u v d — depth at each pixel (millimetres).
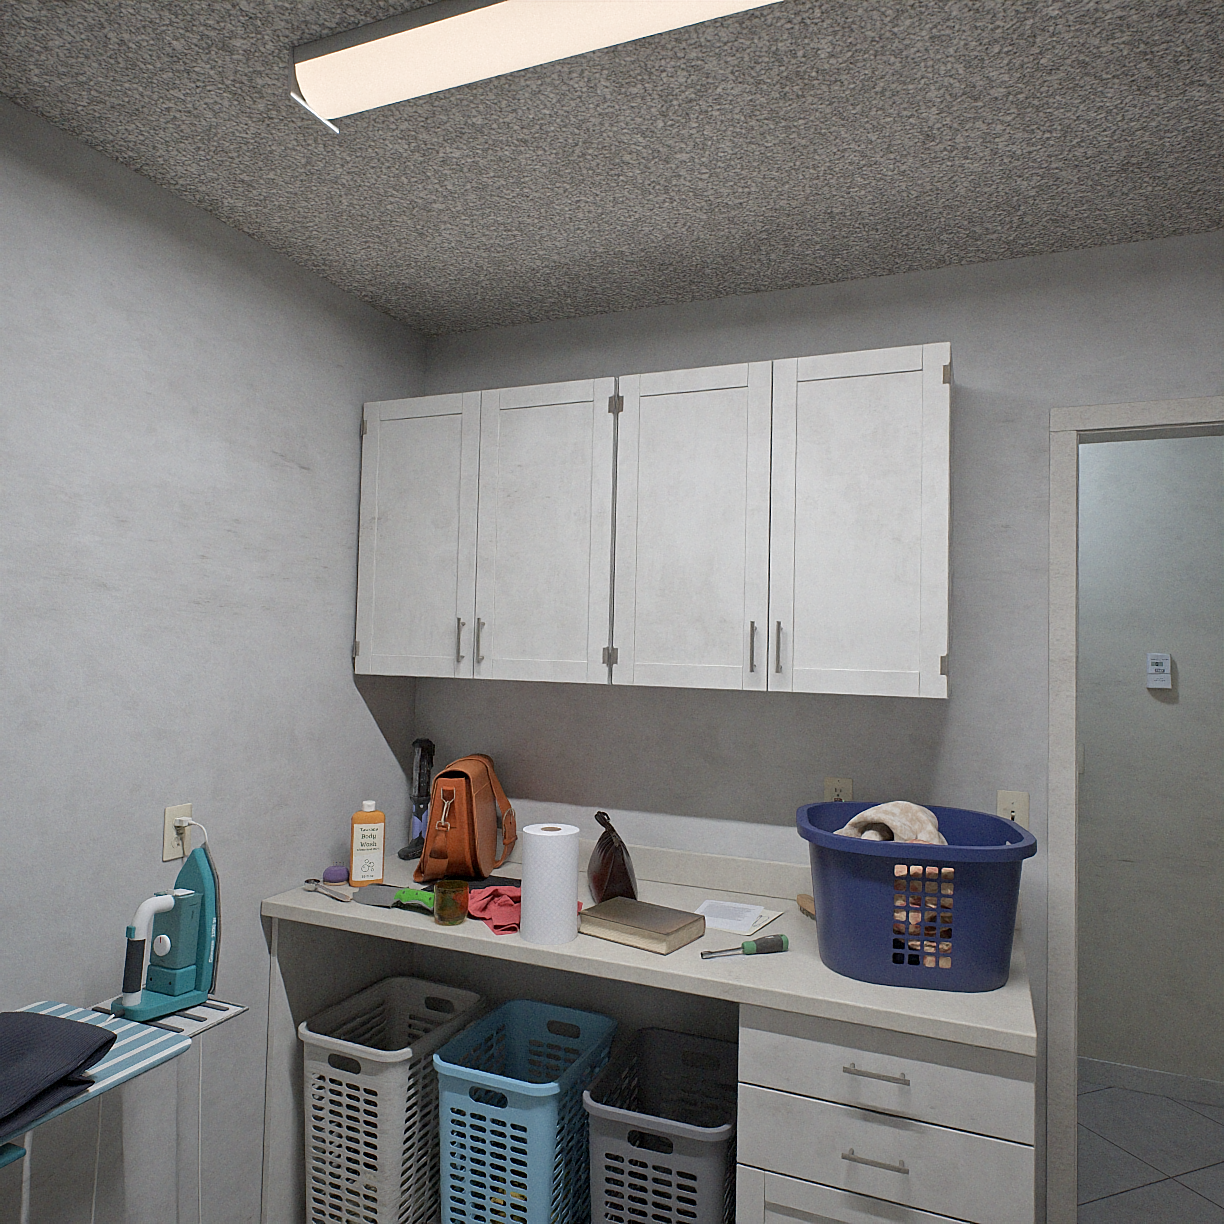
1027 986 1696
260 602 2140
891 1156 1580
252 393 2112
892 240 2042
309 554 2296
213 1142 2020
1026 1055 1504
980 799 2097
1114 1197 2523
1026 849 1654
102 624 1755
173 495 1908
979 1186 1523
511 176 1799
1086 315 2054
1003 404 2115
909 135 1624
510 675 2242
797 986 1670
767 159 1715
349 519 2440
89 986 1735
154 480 1864
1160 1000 3134
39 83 1529
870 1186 1591
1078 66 1423
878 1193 1586
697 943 1898
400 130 1646
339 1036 2381
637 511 2131
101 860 1757
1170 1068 3114
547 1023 2510
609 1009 2438
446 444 2355
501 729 2609
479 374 2692
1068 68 1428
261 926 2151
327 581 2360
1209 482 3145
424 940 1956
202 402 1977
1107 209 1877
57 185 1664
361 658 2425
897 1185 1574
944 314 2176
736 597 2029
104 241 1754
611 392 2166
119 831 1793
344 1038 2324
